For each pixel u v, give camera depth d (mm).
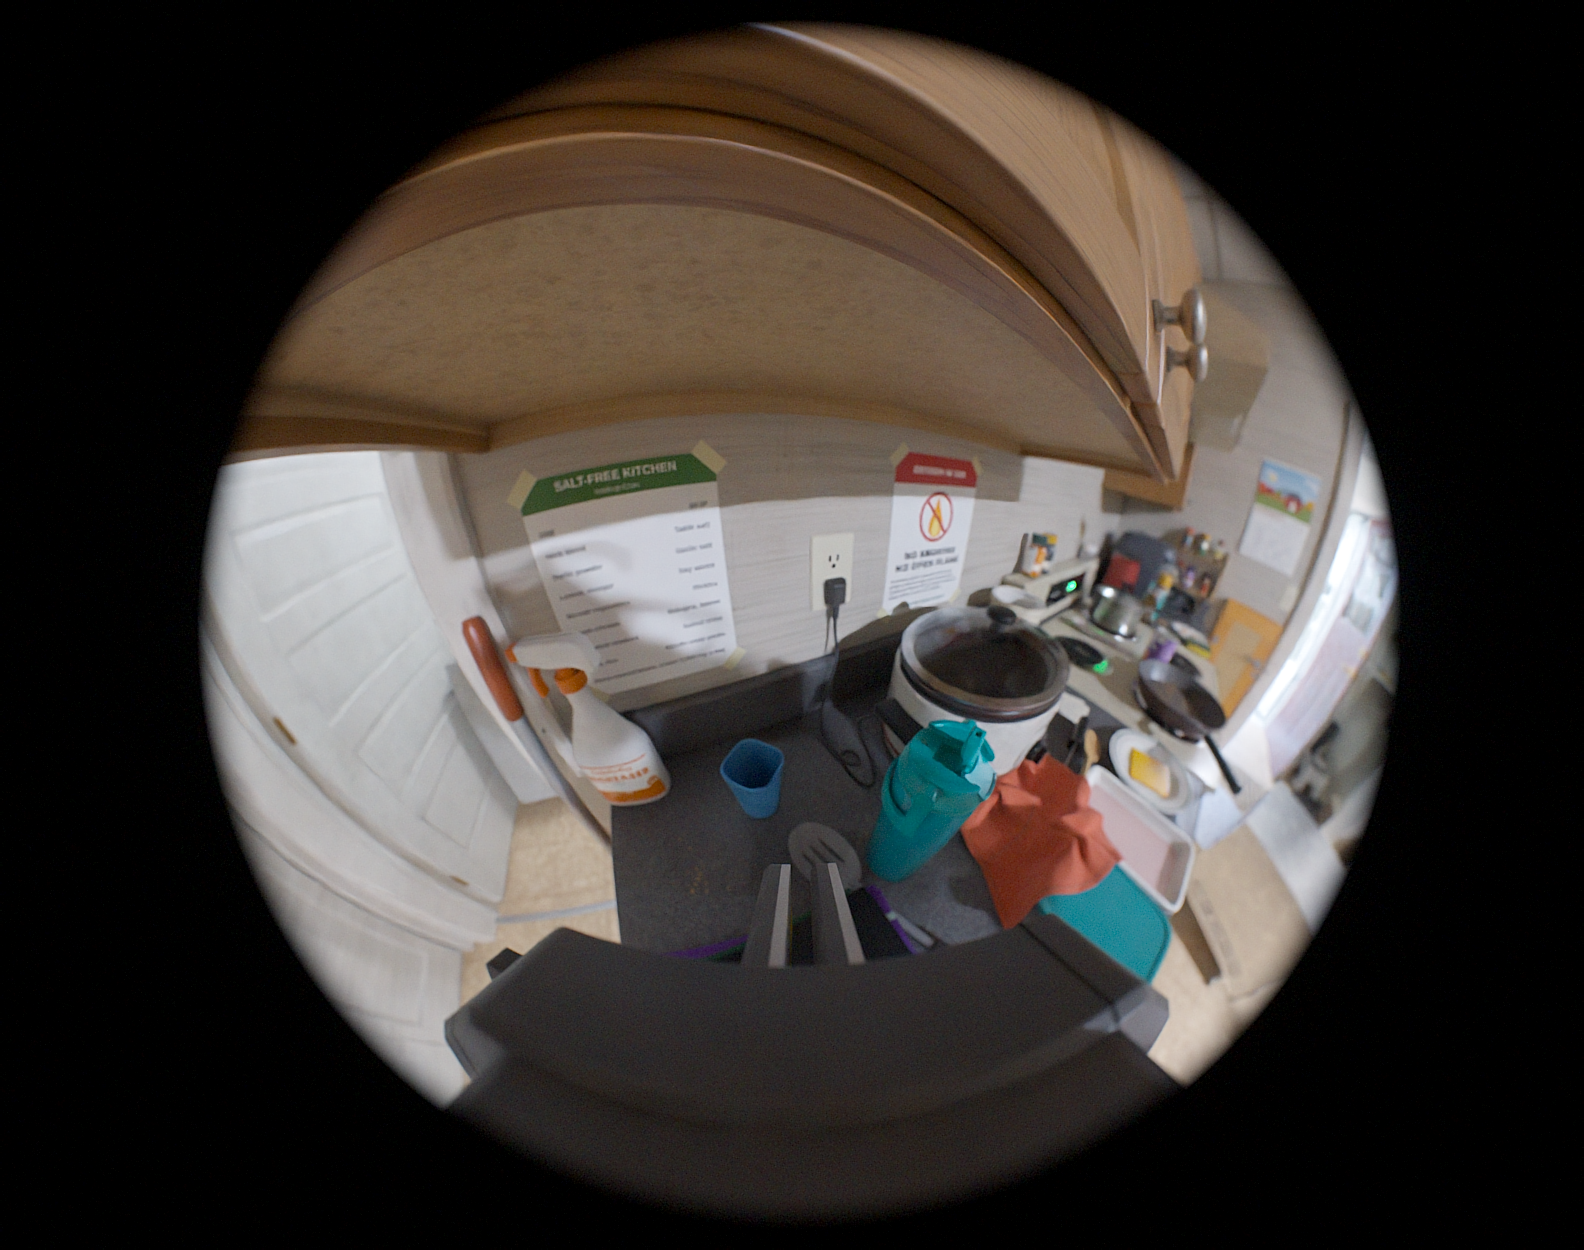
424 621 718
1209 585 678
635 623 335
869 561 450
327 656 263
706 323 116
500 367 92
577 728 274
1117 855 207
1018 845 275
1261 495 371
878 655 530
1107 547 1107
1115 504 952
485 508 202
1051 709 292
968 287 51
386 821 321
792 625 441
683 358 161
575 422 209
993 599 567
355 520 365
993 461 472
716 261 66
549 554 255
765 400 277
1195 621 757
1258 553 441
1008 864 259
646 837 310
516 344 79
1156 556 772
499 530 219
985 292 51
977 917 215
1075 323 57
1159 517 863
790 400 287
